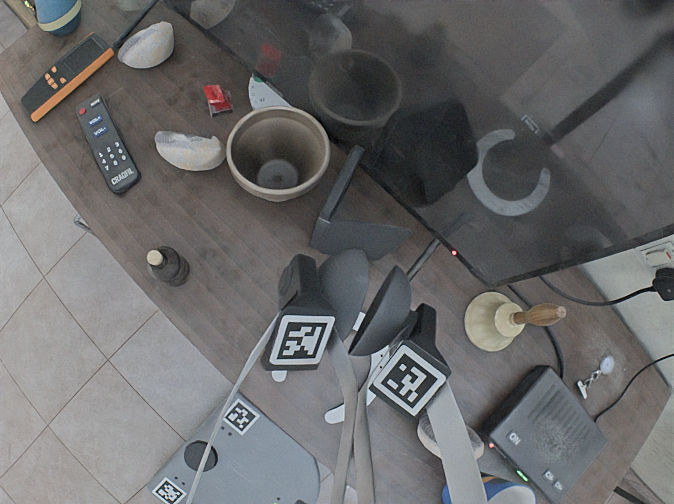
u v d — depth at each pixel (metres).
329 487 0.971
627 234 0.253
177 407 0.972
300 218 0.548
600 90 0.193
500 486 0.398
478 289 0.556
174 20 0.595
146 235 0.518
